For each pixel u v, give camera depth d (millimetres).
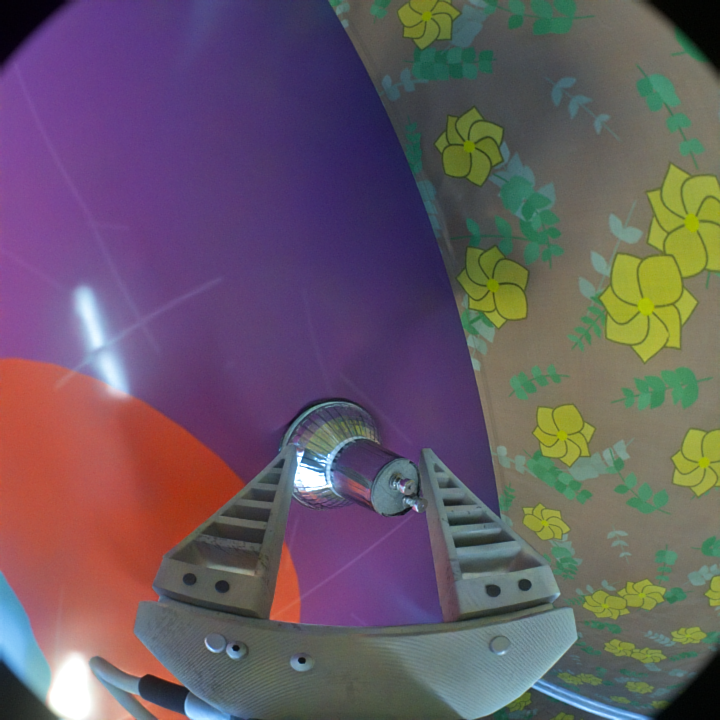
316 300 174
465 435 245
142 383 128
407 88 173
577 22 72
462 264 215
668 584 139
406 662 57
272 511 111
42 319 99
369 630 74
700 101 50
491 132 151
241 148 145
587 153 116
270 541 98
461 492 123
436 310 223
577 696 264
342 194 180
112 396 120
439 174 193
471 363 246
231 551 95
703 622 99
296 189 164
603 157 111
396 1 130
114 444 120
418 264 213
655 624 148
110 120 103
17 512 86
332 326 180
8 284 86
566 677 283
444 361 228
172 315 134
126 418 123
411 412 213
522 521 265
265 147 152
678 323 113
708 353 101
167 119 120
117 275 119
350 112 180
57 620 86
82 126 95
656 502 147
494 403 243
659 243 107
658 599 147
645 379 139
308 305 172
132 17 87
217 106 134
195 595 74
